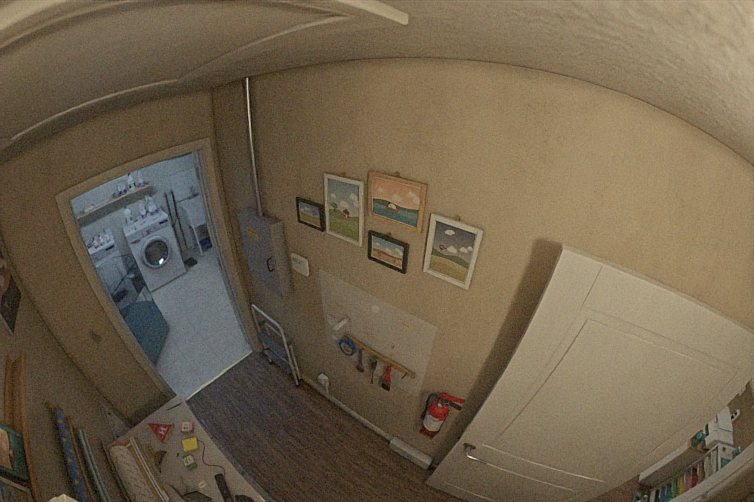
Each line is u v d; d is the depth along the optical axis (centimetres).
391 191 99.3
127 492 66.7
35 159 63.3
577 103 52.1
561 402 75.7
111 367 136.8
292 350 222.0
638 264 57.7
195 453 102.9
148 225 300.5
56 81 16.5
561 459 87.5
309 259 151.2
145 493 71.8
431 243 98.7
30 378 48.3
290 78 102.6
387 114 86.7
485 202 81.3
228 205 187.7
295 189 132.6
